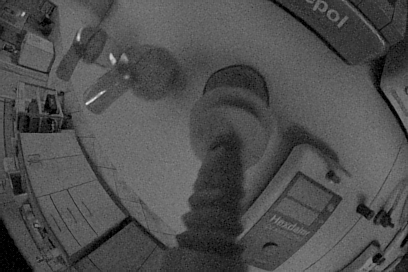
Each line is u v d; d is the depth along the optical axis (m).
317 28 0.131
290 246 0.101
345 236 0.123
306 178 0.108
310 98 0.146
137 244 0.761
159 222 1.007
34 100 0.696
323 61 0.149
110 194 1.024
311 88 0.147
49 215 0.281
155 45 0.166
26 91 0.882
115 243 0.611
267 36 0.156
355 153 0.136
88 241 0.428
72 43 0.192
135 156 0.154
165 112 0.156
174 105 0.156
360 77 0.144
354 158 0.135
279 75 0.151
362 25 0.084
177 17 0.168
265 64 0.153
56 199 0.430
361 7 0.074
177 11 0.169
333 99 0.144
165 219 0.144
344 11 0.088
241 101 0.067
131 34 0.172
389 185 0.123
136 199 1.041
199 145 0.063
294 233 0.103
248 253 0.104
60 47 1.403
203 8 0.166
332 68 0.147
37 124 0.670
